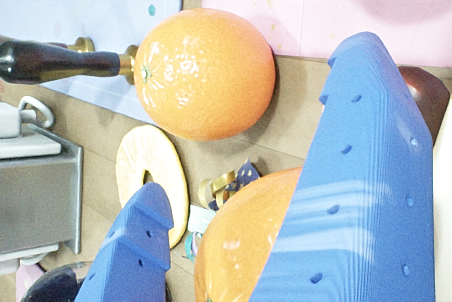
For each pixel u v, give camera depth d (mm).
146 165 341
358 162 73
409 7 202
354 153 74
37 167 412
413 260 70
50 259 495
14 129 428
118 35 365
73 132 439
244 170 271
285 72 253
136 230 118
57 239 434
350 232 66
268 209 134
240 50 229
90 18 396
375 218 67
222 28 230
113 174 391
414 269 69
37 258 481
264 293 68
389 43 209
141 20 342
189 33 227
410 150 78
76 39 399
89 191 423
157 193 128
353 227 66
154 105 235
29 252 430
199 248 148
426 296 70
